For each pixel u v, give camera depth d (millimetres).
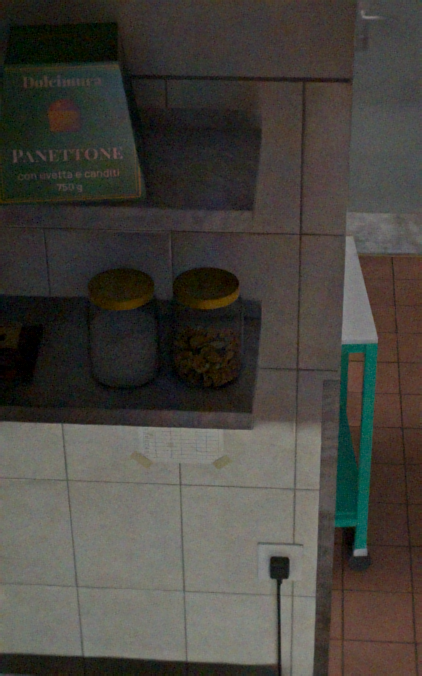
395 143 5445
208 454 2380
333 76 1992
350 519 3975
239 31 1966
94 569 2547
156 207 1827
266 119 2036
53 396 2037
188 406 2010
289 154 2064
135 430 2366
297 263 2164
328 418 2319
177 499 2441
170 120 2042
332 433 2335
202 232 2149
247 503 2434
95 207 1831
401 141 5439
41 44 1819
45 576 2566
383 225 5644
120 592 2573
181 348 2065
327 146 2052
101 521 2483
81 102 1784
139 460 2396
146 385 2058
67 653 2671
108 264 2191
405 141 5437
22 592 2593
